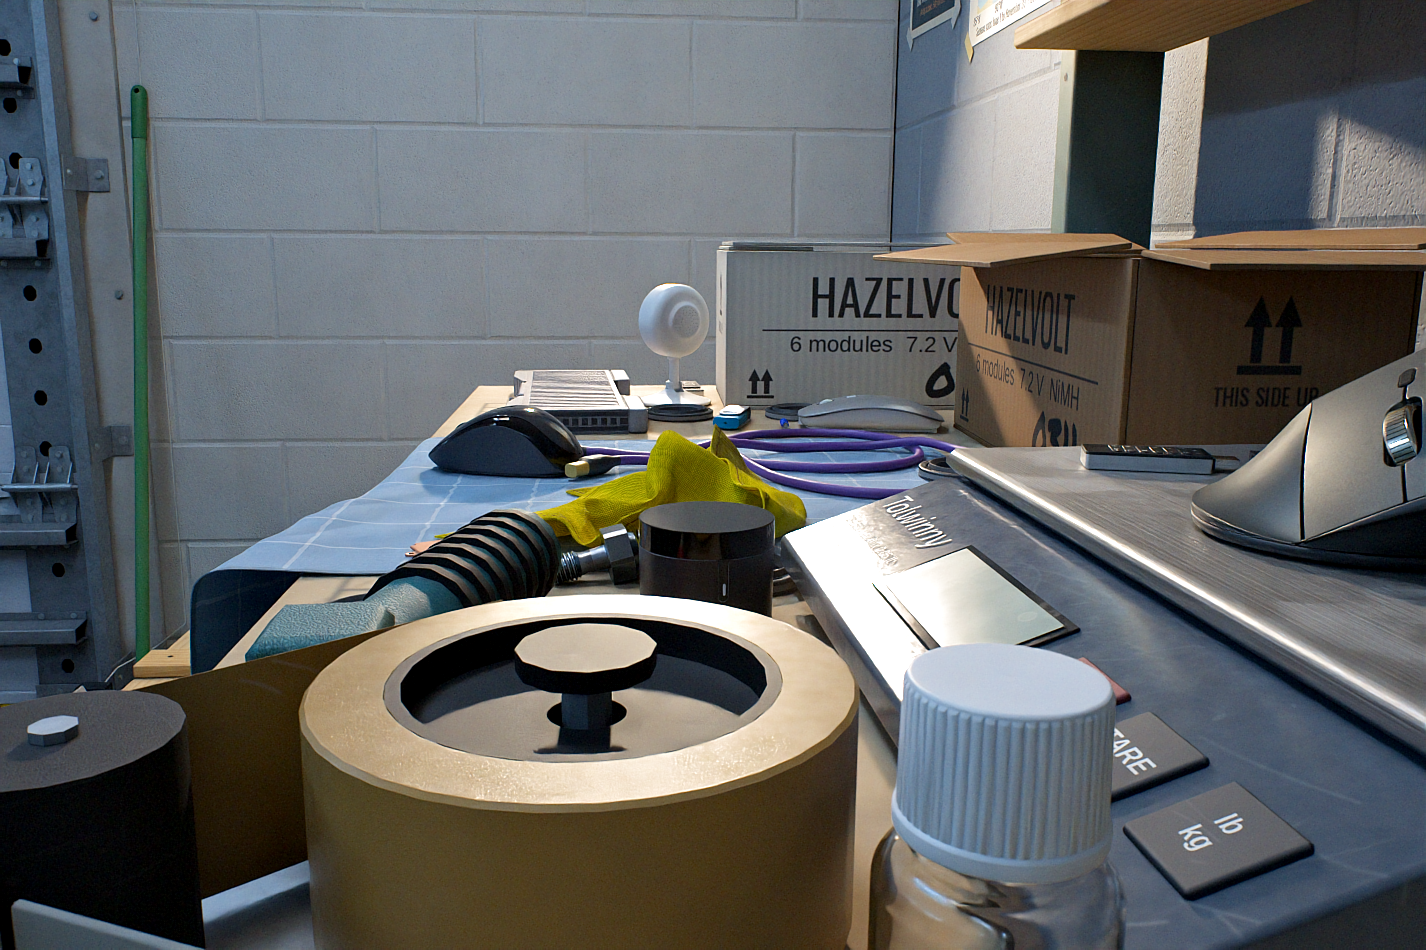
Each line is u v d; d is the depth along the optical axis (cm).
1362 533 28.9
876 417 85.9
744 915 18.6
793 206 224.9
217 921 23.1
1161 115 115.2
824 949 20.5
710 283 226.1
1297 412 57.8
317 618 27.1
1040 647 29.5
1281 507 31.2
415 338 223.6
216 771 23.0
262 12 210.2
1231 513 32.0
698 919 18.2
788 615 43.6
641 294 225.4
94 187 211.2
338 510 58.2
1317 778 21.0
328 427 225.3
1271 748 22.3
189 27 209.5
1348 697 22.3
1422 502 27.5
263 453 225.2
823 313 96.6
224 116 212.9
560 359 226.6
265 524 227.9
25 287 212.3
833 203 225.2
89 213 212.3
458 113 216.2
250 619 53.1
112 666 220.0
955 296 96.9
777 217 224.8
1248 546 31.1
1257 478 32.8
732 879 18.4
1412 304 57.1
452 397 226.2
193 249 216.9
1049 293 67.6
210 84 211.6
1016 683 15.4
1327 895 18.2
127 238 213.7
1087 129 107.9
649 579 40.6
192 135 213.1
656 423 90.3
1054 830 14.5
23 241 203.2
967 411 85.3
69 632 216.9
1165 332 56.7
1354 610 26.1
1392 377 31.9
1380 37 82.3
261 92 212.8
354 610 27.7
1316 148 89.9
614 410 84.5
